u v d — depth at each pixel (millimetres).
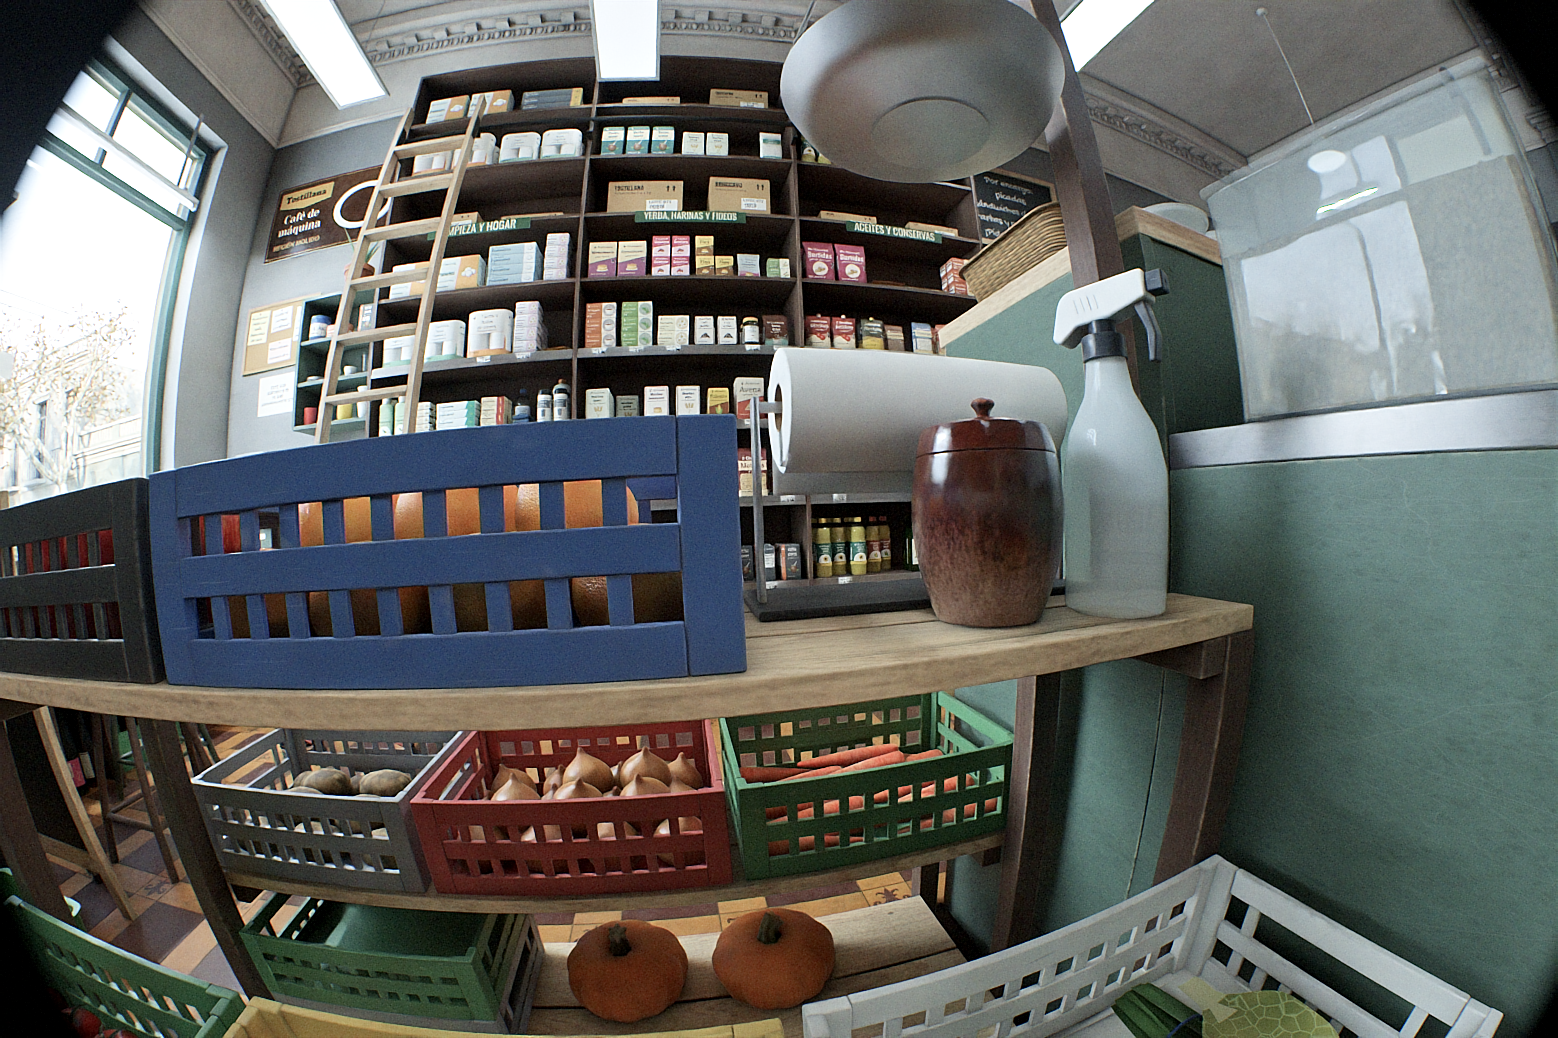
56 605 162
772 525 2799
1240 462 384
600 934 710
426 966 468
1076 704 621
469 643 245
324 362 2182
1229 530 401
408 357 2032
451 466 237
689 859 601
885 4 298
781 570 2500
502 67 1949
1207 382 484
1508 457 158
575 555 255
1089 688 598
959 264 2590
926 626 375
